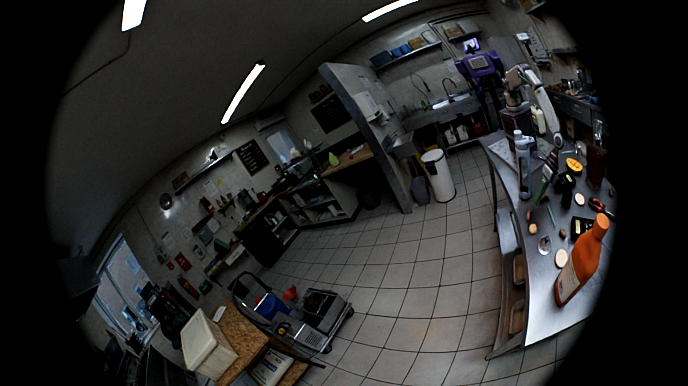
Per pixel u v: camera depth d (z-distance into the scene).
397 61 2.608
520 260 0.519
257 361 1.002
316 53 2.516
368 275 1.778
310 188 2.791
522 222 0.305
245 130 3.749
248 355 0.634
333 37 2.116
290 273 2.620
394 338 0.968
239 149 3.547
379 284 1.584
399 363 0.726
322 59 2.947
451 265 1.226
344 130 4.117
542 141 0.327
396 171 2.100
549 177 0.161
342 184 2.944
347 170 3.130
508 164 0.520
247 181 3.577
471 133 2.416
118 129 0.541
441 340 0.705
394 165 2.101
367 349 0.989
